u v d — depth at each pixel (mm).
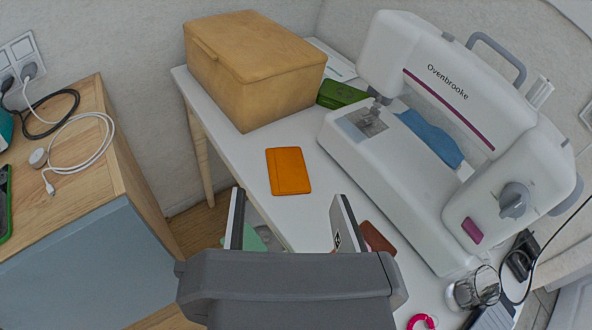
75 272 321
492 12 365
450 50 254
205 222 1140
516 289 381
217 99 518
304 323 93
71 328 435
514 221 240
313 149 505
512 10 325
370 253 122
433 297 361
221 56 418
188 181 1036
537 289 1152
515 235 467
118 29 433
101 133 369
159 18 483
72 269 310
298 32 795
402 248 408
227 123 509
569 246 374
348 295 104
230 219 142
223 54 418
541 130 196
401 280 120
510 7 325
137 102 617
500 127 232
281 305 97
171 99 692
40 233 246
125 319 623
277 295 99
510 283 389
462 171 554
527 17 305
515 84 248
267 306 96
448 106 281
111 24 411
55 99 398
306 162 483
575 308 828
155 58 559
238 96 432
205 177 975
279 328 89
